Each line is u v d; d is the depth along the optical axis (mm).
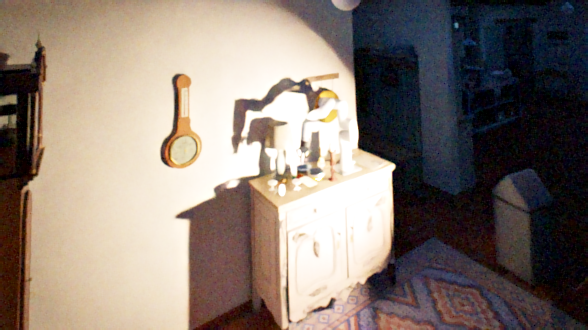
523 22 10261
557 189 4589
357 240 2806
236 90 2853
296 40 3217
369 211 2889
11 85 1622
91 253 2224
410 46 4825
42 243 2091
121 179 2347
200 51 2709
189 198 2585
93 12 2325
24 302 1683
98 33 2332
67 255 2154
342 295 2695
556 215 3989
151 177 2451
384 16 5403
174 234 2509
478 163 5489
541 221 3001
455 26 11723
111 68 2360
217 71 2774
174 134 2543
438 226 3841
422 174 4738
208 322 2593
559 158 5593
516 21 10425
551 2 9674
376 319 2656
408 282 3023
